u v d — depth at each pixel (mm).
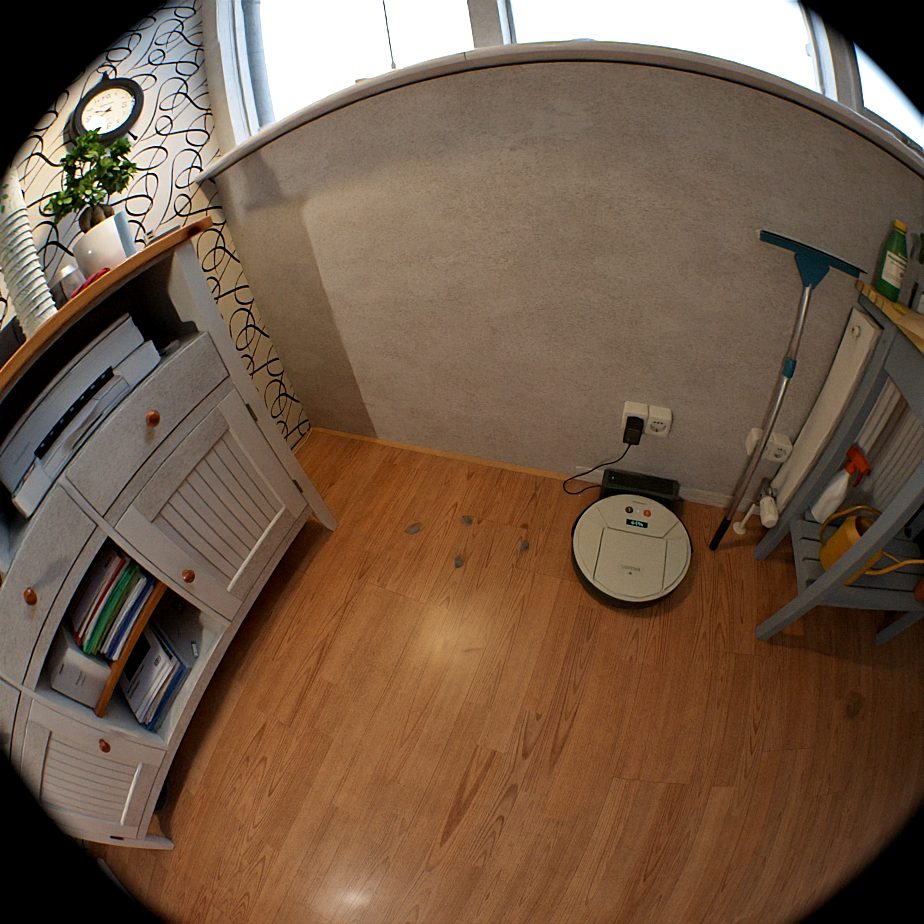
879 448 498
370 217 731
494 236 692
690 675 687
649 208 533
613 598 799
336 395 1281
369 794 567
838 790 297
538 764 607
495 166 570
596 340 796
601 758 594
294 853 419
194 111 468
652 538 875
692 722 605
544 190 582
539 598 896
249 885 298
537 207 614
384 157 603
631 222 569
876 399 404
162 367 492
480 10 305
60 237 300
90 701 308
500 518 1082
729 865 293
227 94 484
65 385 329
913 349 262
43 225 224
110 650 399
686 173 449
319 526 1126
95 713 305
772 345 610
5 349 215
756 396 712
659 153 442
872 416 472
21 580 203
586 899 334
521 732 666
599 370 851
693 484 989
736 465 876
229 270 910
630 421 844
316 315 1023
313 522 1139
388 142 572
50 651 273
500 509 1105
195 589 618
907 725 283
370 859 439
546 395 966
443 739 667
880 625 566
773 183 375
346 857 436
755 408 735
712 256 547
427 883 398
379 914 315
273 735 657
